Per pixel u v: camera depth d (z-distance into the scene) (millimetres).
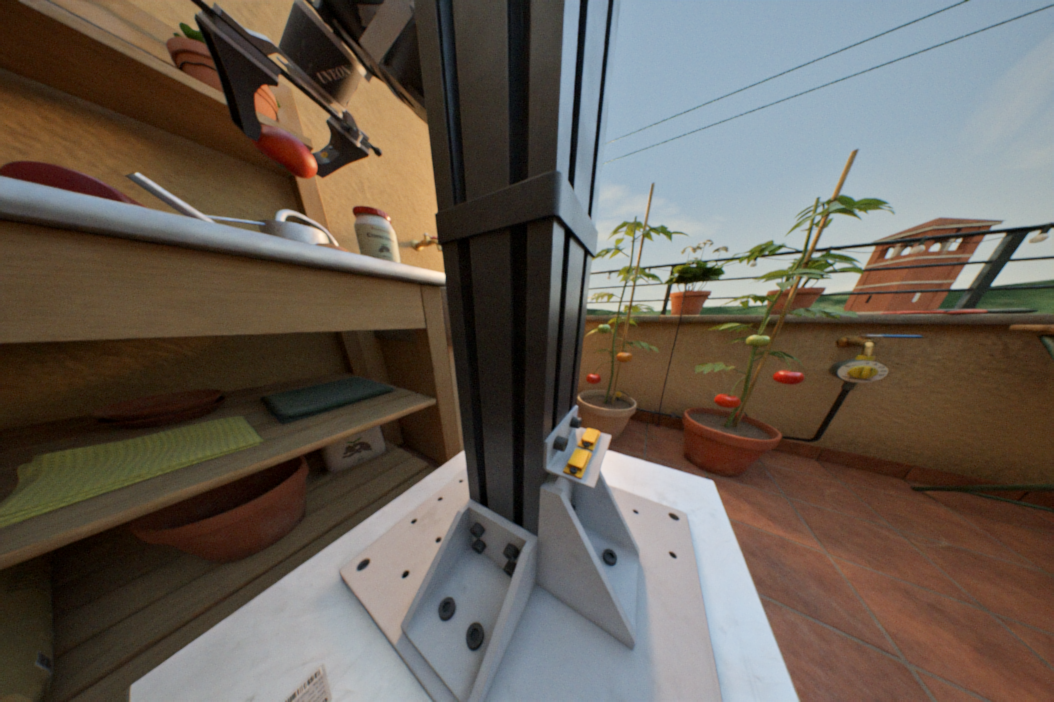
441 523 200
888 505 650
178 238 185
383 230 378
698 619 136
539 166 73
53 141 337
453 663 116
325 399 448
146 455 273
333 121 274
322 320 291
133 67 299
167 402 394
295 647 129
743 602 151
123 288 180
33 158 329
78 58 289
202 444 296
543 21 61
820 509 635
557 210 74
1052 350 502
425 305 412
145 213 171
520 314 104
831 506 646
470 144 82
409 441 921
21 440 312
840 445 818
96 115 358
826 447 840
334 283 294
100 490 218
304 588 157
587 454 123
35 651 228
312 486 521
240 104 220
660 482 261
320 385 528
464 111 80
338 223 639
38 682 218
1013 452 639
